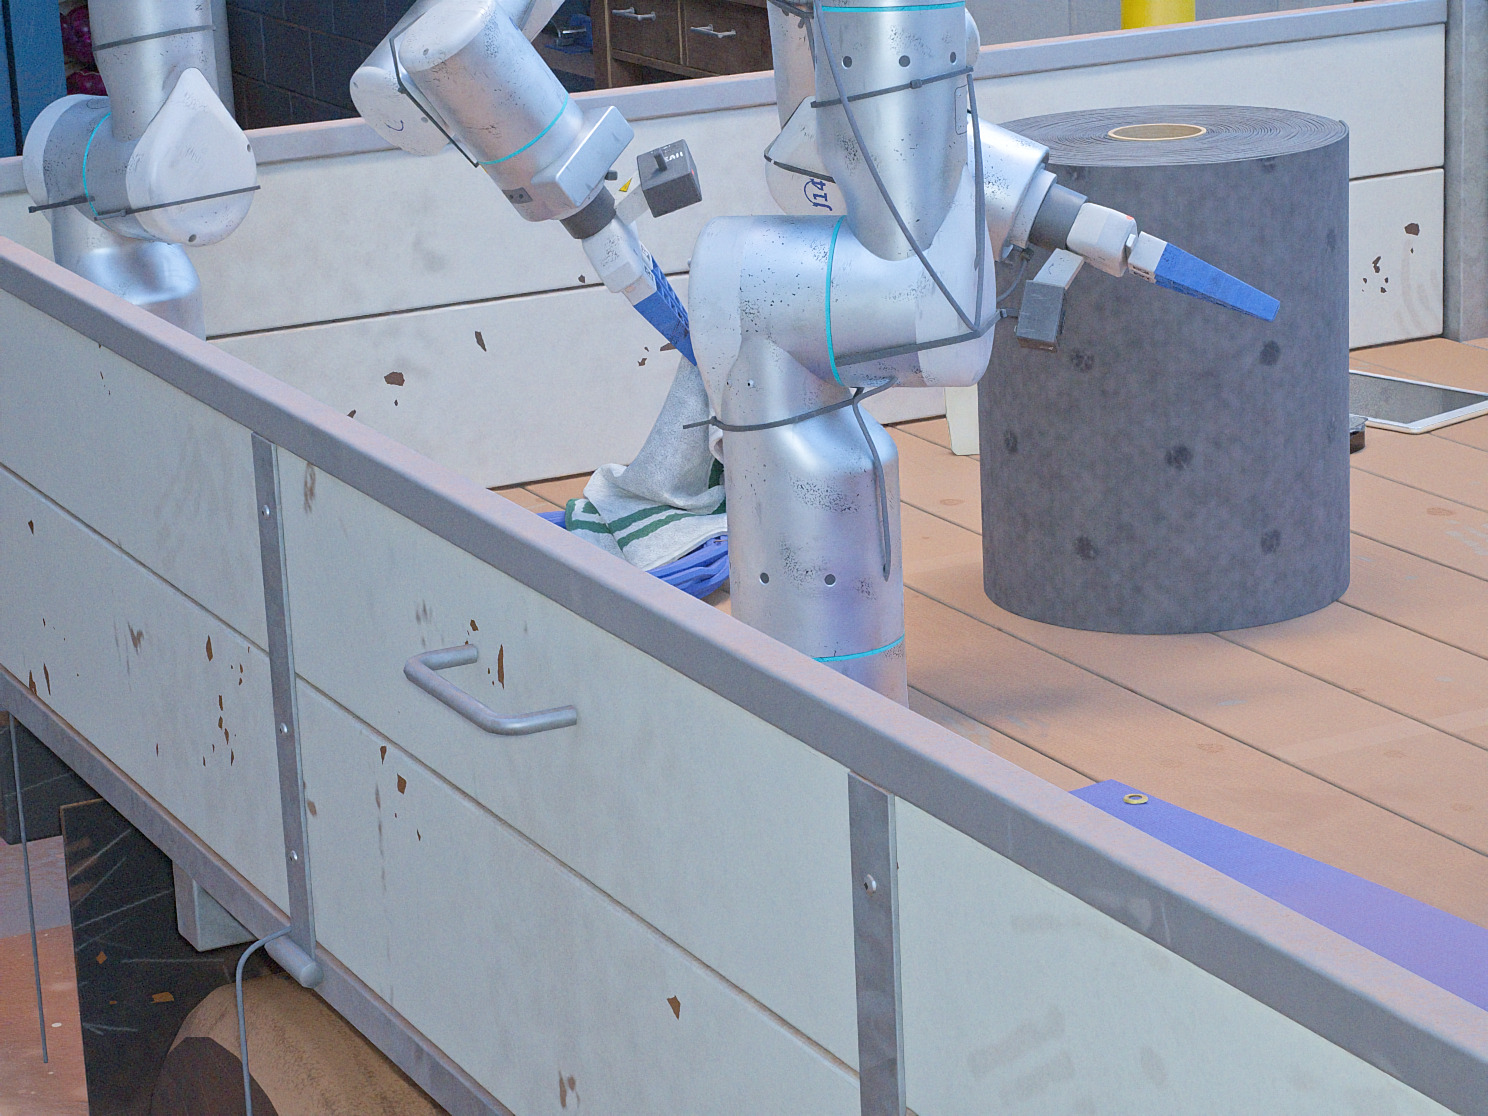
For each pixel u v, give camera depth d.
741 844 1.880
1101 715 2.945
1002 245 2.952
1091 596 3.157
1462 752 2.821
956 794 1.655
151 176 3.223
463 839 2.241
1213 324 3.078
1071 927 1.589
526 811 2.141
